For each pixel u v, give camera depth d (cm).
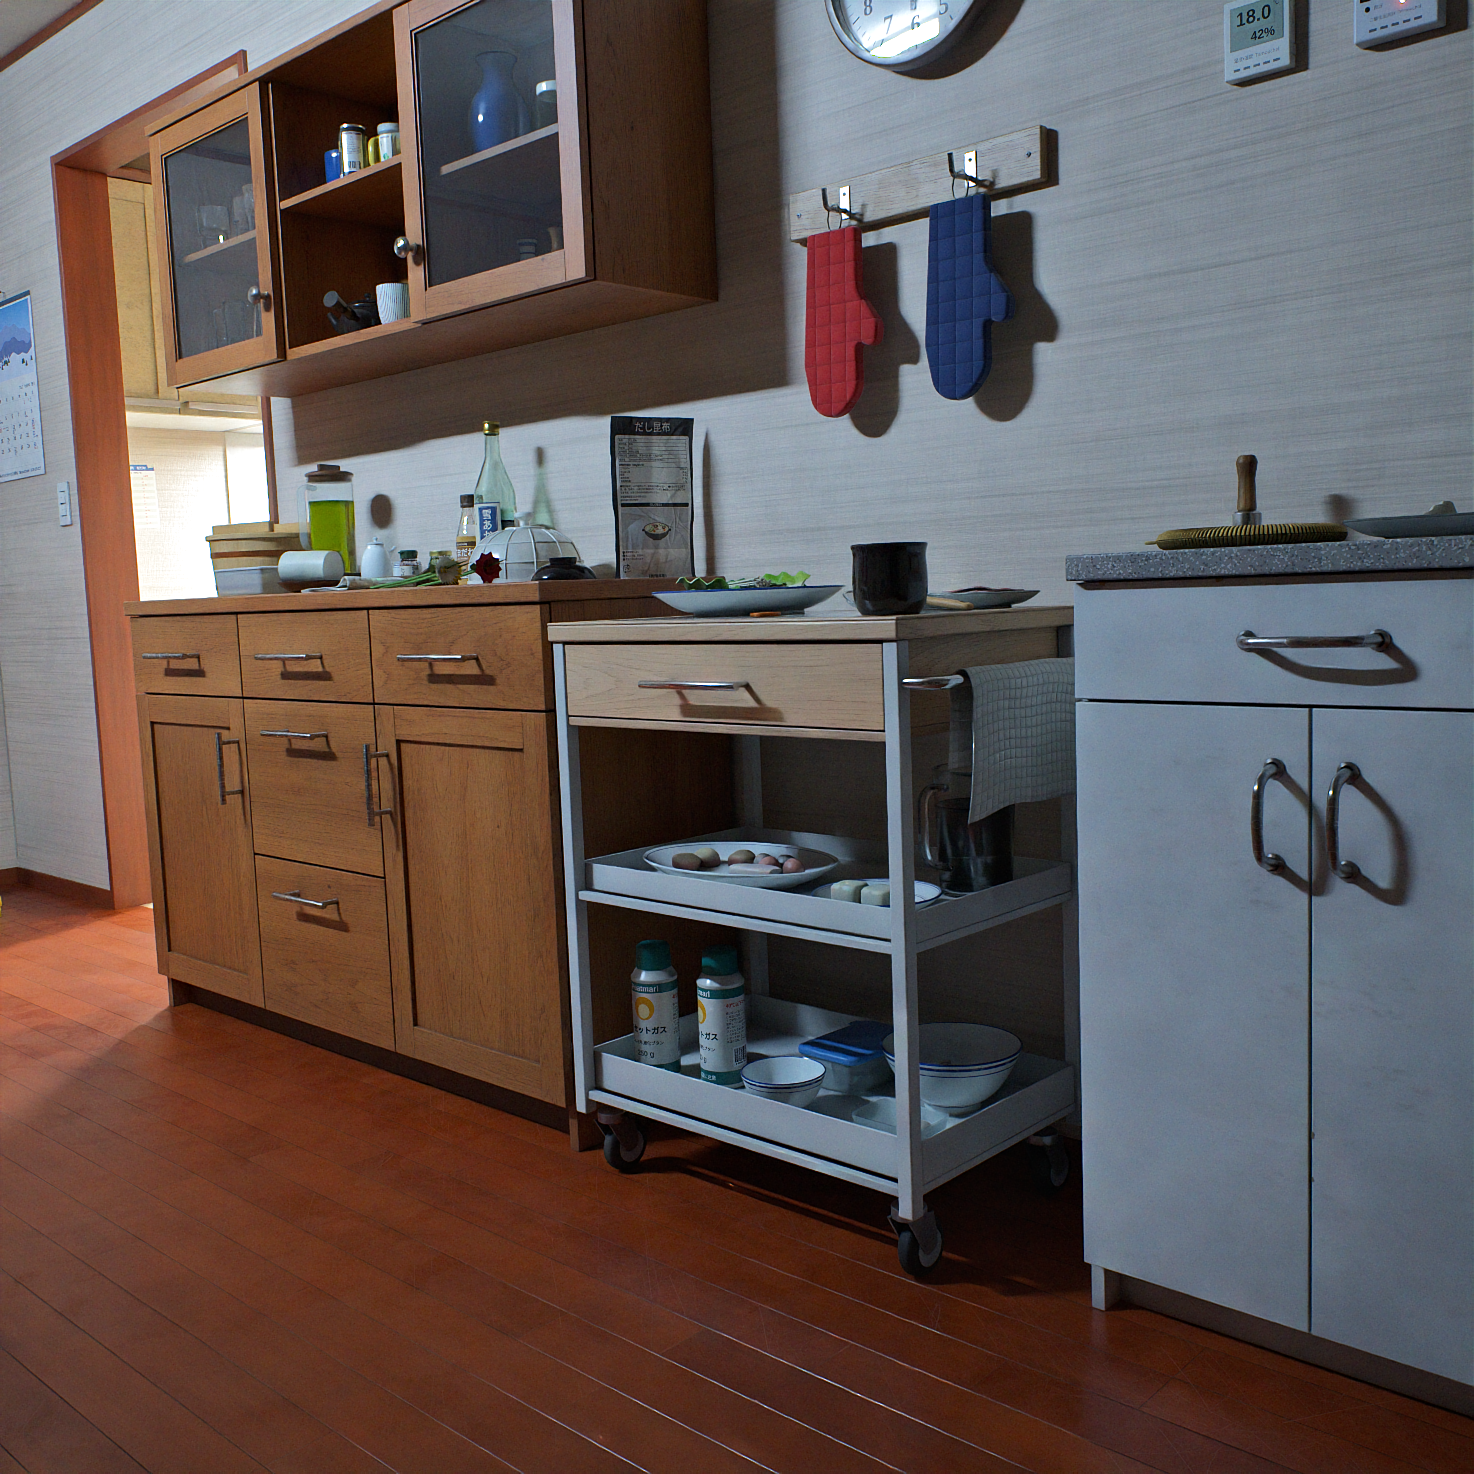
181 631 285.6
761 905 183.9
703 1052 206.1
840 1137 178.7
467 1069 234.0
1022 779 170.9
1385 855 137.8
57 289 401.0
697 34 228.6
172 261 299.0
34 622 433.9
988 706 165.1
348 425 310.7
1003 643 182.3
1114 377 189.4
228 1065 267.8
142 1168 219.8
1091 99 187.7
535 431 269.2
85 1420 151.6
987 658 179.8
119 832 412.4
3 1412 153.7
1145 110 182.9
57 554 418.1
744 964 245.8
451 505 288.8
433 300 239.5
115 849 411.8
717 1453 141.6
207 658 279.5
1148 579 153.7
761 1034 230.4
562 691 202.7
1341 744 139.6
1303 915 143.8
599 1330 166.2
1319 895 142.5
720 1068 204.9
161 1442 147.1
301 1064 266.8
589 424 258.9
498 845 223.8
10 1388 158.5
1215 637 147.2
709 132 231.4
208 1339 167.5
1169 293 183.1
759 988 235.1
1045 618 184.4
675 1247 186.5
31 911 414.6
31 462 423.1
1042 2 191.1
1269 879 145.8
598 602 218.2
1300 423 173.6
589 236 214.3
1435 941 135.5
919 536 212.8
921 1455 140.1
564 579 218.4
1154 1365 154.4
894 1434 143.7
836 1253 183.1
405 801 239.9
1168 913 153.7
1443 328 161.9
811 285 214.5
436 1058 239.7
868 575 168.2
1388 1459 136.7
